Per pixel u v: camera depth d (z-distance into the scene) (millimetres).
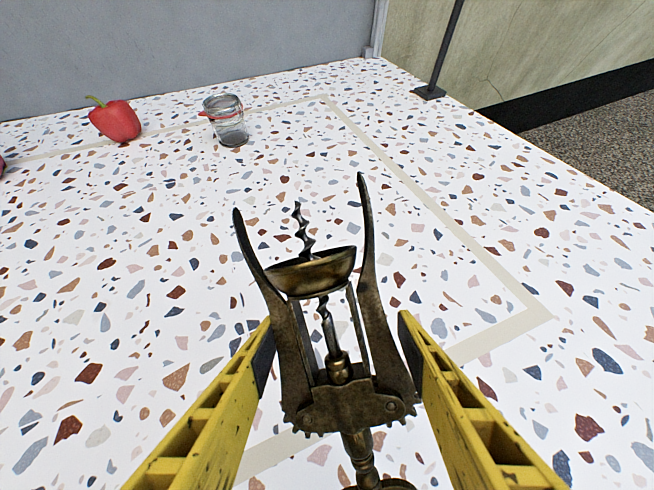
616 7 1223
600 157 1553
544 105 1608
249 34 641
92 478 207
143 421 229
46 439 223
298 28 675
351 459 106
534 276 306
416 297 294
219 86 683
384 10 694
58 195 424
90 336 277
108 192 426
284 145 498
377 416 97
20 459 216
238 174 446
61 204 411
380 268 319
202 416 62
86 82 592
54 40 525
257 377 84
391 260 326
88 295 308
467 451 51
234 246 348
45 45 526
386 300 292
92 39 545
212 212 389
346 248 109
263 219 377
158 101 636
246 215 383
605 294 289
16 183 447
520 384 238
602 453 207
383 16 705
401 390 99
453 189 405
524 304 284
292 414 106
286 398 106
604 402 228
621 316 274
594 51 1405
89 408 236
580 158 1554
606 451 208
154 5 539
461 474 54
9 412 237
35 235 371
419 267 318
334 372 98
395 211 379
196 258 337
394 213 377
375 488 102
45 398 243
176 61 623
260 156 478
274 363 255
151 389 244
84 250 351
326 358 102
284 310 102
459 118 541
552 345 258
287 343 103
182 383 246
